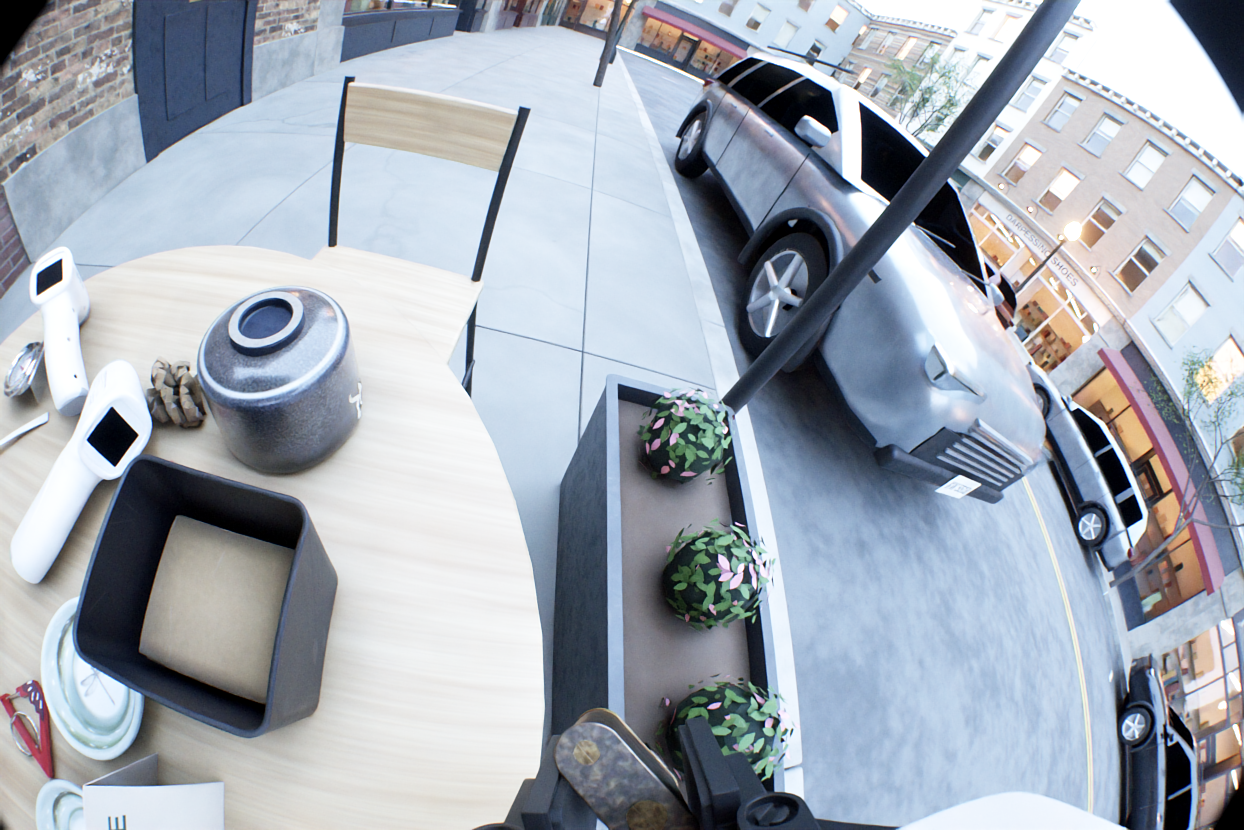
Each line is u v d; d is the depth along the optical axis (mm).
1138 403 4763
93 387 141
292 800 129
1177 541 4279
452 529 253
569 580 868
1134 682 2357
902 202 539
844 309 1447
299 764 143
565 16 18313
